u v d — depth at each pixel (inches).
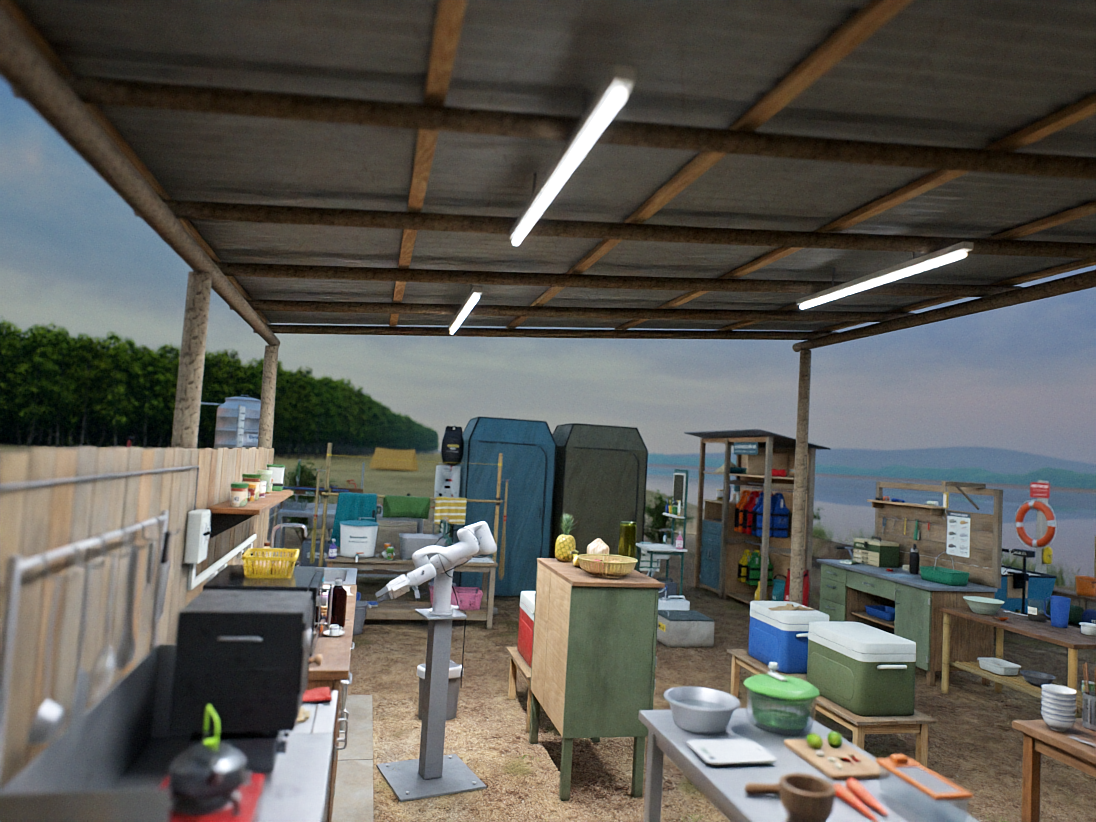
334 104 74.23
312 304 177.98
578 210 119.34
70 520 67.93
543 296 182.64
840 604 305.67
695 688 110.26
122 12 64.09
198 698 79.53
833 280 162.91
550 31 67.29
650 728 105.52
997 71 77.18
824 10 65.64
